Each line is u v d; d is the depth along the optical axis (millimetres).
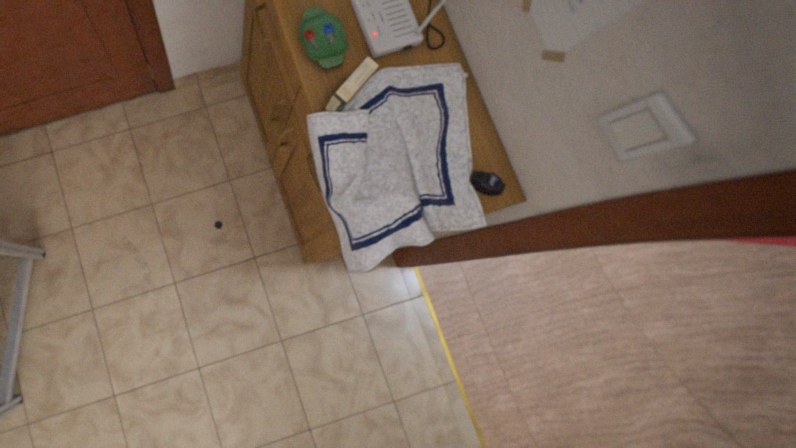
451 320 1769
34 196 1854
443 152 995
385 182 934
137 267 1805
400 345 1753
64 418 1712
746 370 1750
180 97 1923
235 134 1896
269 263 1806
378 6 1025
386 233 918
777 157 642
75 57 1512
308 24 1044
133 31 1472
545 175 916
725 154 668
